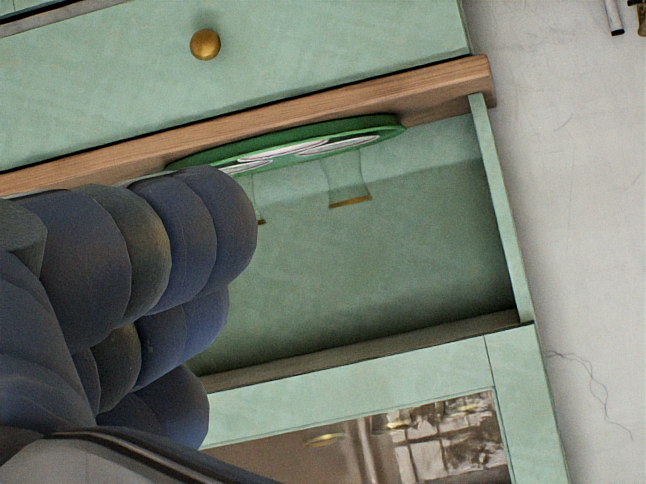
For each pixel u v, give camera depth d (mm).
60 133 1450
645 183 1761
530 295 1678
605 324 1774
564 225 1780
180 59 1426
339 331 1819
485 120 1516
